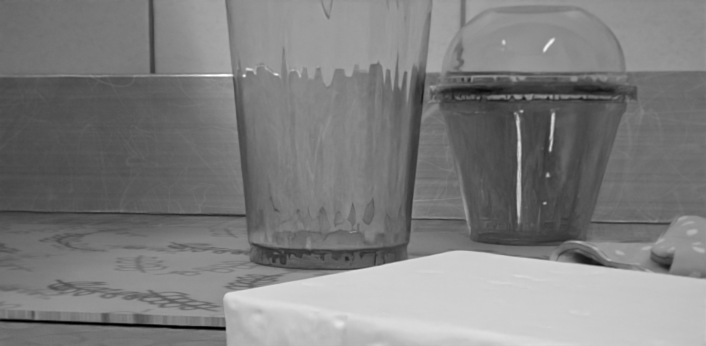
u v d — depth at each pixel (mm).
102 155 815
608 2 745
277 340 205
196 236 641
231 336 212
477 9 761
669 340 189
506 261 271
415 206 779
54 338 356
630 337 190
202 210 807
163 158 807
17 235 645
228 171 799
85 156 817
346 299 211
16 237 635
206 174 803
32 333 364
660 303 223
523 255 560
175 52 804
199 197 806
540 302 218
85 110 812
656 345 184
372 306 206
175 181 808
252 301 208
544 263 270
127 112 806
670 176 744
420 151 772
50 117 818
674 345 185
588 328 196
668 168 744
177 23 800
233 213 804
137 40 808
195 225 741
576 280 248
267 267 519
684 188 744
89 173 819
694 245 444
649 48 744
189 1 796
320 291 219
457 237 636
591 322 201
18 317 412
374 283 231
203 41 799
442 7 765
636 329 197
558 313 208
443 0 764
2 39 826
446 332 191
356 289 223
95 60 816
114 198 818
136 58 810
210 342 350
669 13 739
